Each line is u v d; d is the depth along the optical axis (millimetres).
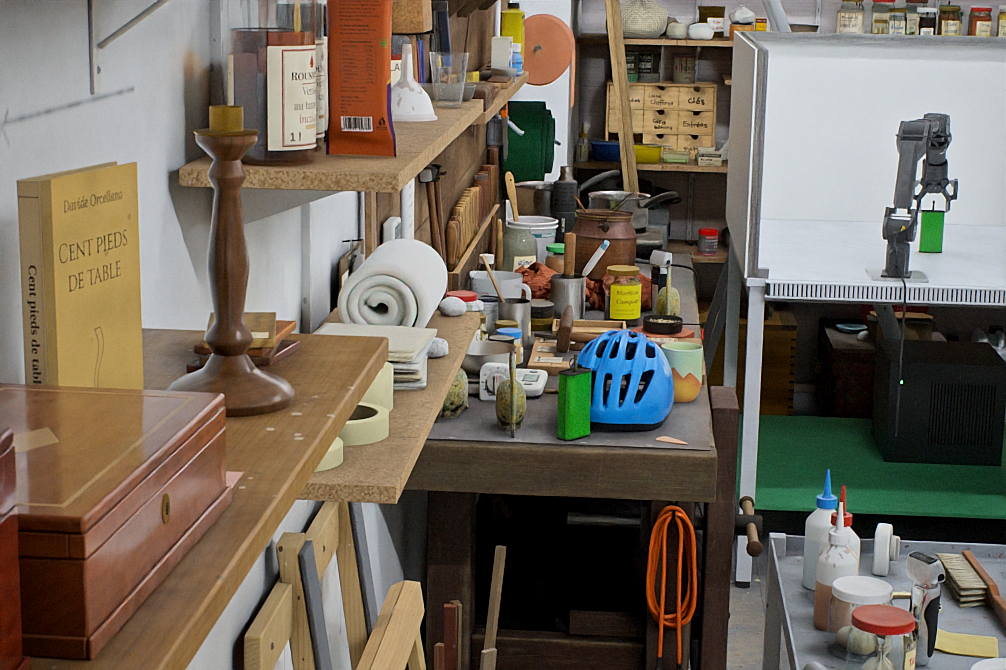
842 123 6003
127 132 1675
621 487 3286
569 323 3930
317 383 1526
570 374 3299
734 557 5428
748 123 5028
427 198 3705
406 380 2263
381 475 1899
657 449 3294
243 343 1437
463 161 4562
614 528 4061
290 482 1251
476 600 4095
